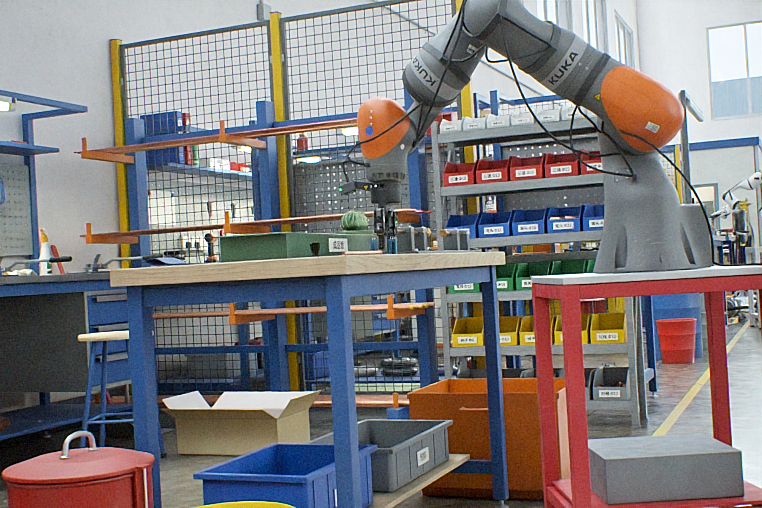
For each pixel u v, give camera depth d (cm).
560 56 229.8
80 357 459.7
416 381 544.8
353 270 215.1
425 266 255.3
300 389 557.7
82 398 563.2
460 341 487.5
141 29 634.6
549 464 253.3
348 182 252.6
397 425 325.0
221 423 442.8
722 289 221.0
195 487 377.8
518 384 366.1
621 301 1332.2
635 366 455.6
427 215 519.0
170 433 514.7
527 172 474.0
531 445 323.9
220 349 565.9
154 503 235.5
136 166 578.6
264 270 219.6
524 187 474.7
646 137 230.0
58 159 557.3
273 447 271.8
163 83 653.2
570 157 488.9
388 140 245.9
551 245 516.6
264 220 504.6
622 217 233.2
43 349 467.8
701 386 581.1
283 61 559.8
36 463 205.4
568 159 489.3
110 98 602.3
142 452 218.0
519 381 365.9
